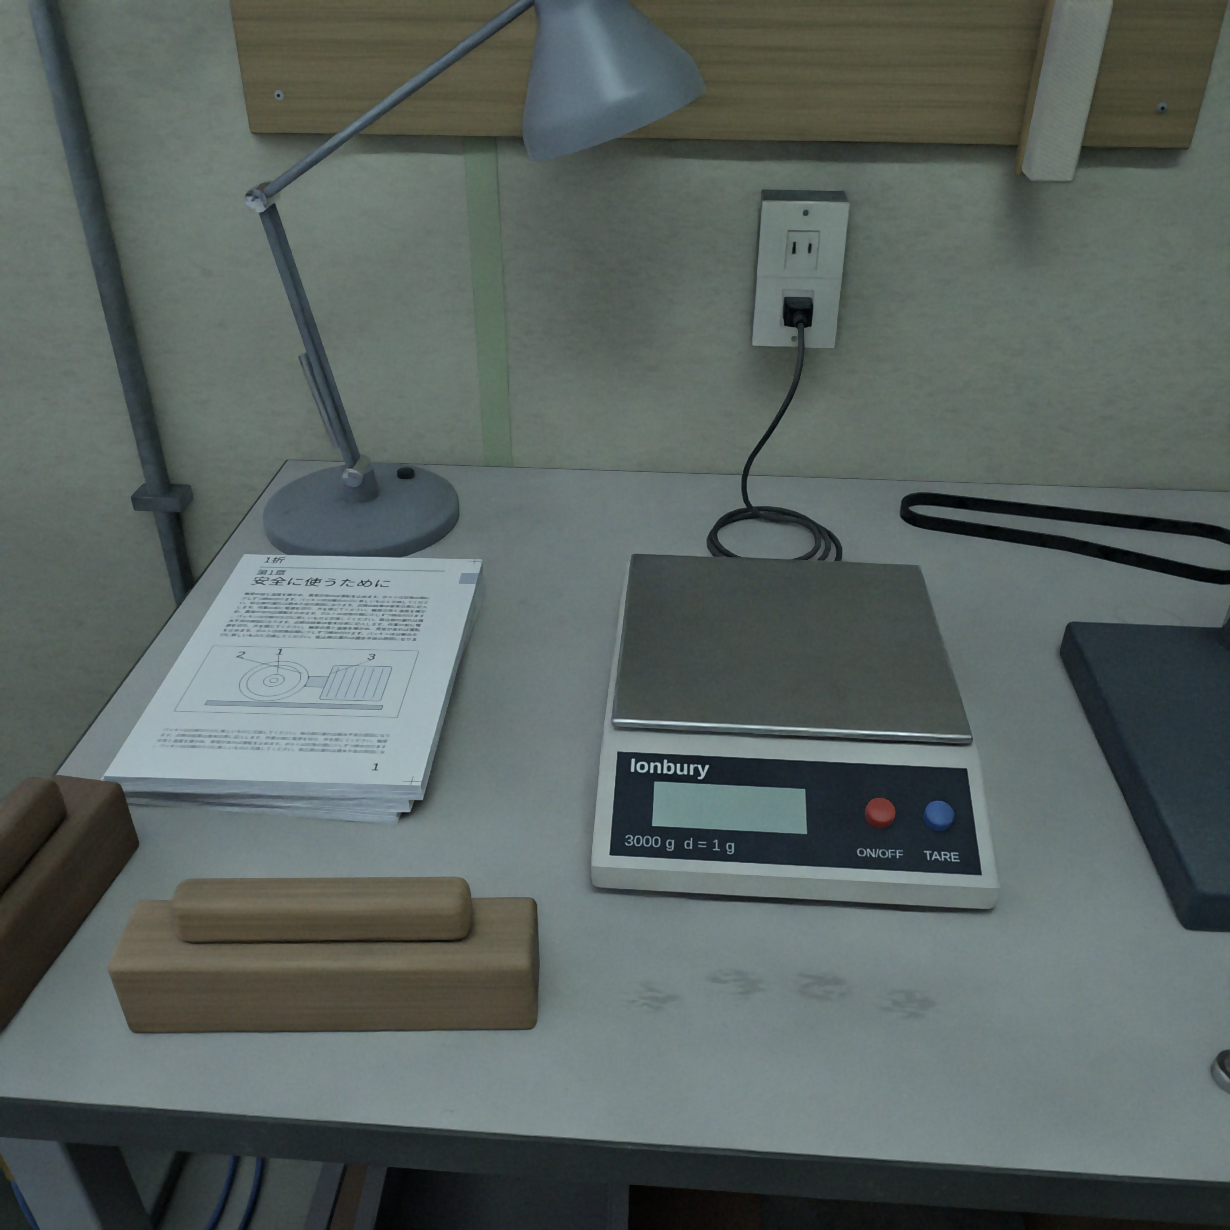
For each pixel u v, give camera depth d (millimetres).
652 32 759
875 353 1009
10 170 977
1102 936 602
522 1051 542
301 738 690
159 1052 541
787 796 632
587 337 1021
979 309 981
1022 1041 547
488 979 529
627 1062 537
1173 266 949
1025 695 782
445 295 1009
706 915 614
